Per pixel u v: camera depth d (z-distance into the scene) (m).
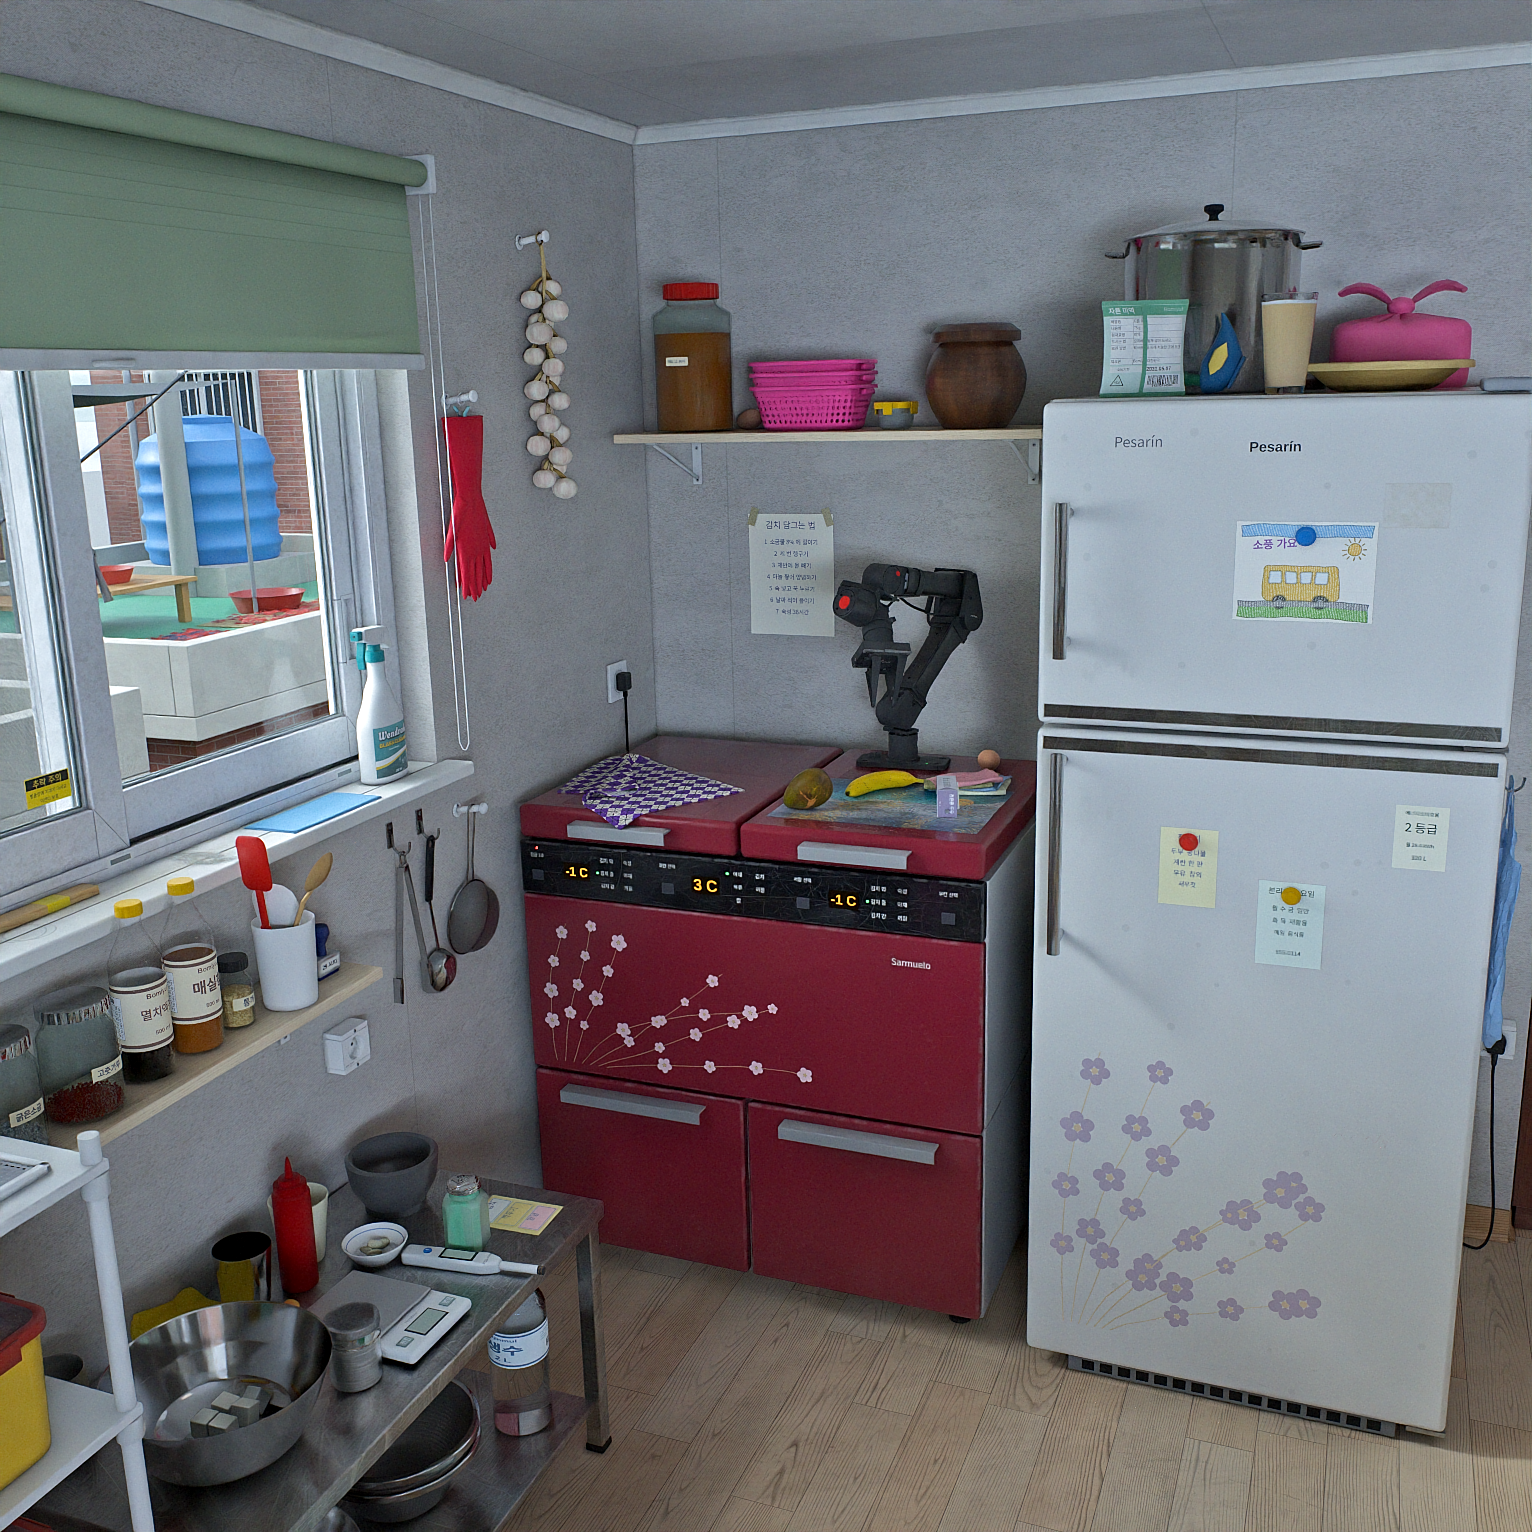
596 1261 2.526
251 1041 2.143
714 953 2.864
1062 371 3.095
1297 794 2.380
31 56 1.867
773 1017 2.848
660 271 3.366
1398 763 2.313
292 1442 1.896
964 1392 2.729
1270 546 2.311
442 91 2.661
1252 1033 2.494
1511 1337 2.843
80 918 1.992
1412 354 2.613
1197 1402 2.687
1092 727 2.505
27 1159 1.617
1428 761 2.296
